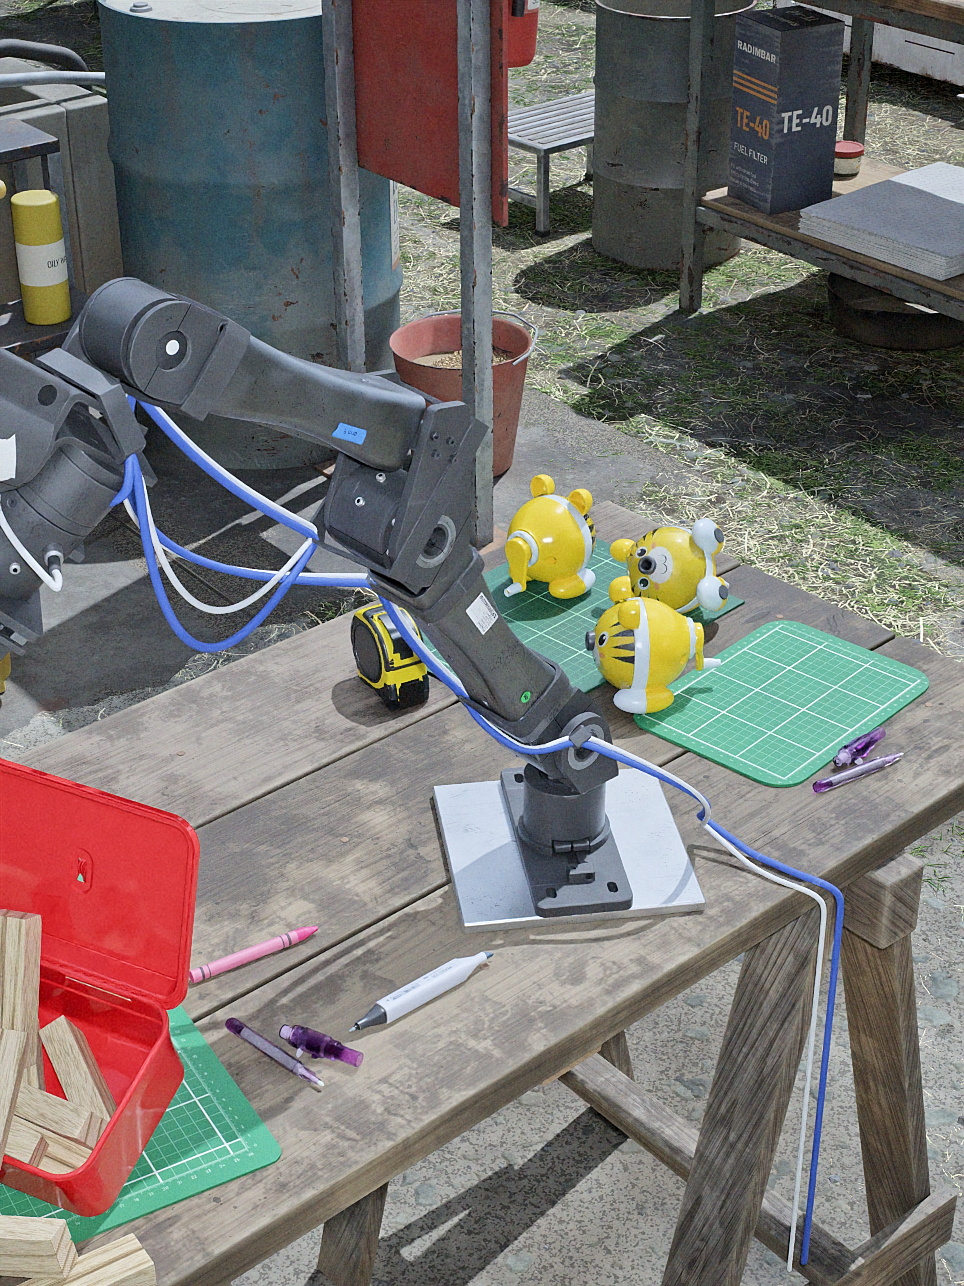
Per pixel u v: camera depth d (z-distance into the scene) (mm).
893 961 1794
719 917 1566
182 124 3786
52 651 3506
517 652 1467
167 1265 1271
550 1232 2369
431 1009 1477
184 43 3706
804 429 4270
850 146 4834
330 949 1537
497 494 4009
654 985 1507
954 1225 2371
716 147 4956
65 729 3292
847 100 4924
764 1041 1754
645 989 1501
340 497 1368
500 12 3317
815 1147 1738
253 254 3893
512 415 4016
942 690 1844
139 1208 1309
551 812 1585
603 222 5125
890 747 1765
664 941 1541
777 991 1736
